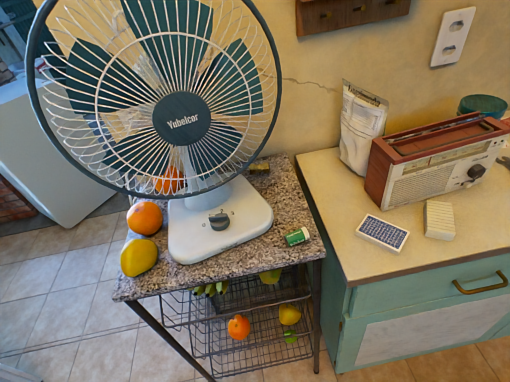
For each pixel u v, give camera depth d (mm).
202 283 539
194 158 463
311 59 638
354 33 614
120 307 1477
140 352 1295
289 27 586
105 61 335
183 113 369
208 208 617
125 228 1902
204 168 486
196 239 560
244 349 1120
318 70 657
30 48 305
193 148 410
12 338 1438
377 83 703
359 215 611
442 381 1059
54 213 1839
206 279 532
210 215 567
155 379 1205
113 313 1458
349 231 584
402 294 603
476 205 586
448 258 510
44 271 1730
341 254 547
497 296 699
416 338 834
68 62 327
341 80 683
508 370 1055
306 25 579
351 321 664
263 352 1102
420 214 589
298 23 574
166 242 608
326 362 1160
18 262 1816
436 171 558
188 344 1291
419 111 779
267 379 1146
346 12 574
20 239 1973
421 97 750
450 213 552
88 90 361
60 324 1456
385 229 558
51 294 1599
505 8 627
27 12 3416
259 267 533
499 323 867
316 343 892
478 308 738
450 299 667
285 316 899
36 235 1979
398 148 535
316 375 1131
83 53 323
